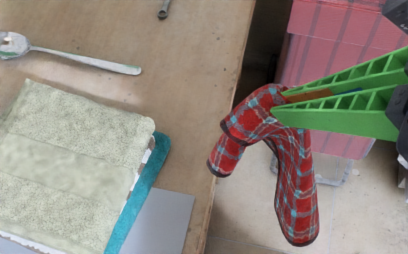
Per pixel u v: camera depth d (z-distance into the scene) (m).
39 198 0.538
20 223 0.526
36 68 0.673
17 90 0.657
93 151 0.565
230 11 0.723
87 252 0.518
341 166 1.512
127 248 0.565
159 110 0.648
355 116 0.368
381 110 0.363
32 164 0.555
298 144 0.474
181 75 0.673
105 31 0.703
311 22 1.007
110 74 0.671
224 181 1.483
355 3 0.966
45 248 0.532
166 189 0.599
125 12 0.719
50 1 0.726
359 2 0.967
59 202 0.536
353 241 1.409
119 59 0.682
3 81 0.663
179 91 0.661
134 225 0.577
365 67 0.393
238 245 1.398
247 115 0.458
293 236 0.514
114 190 0.546
